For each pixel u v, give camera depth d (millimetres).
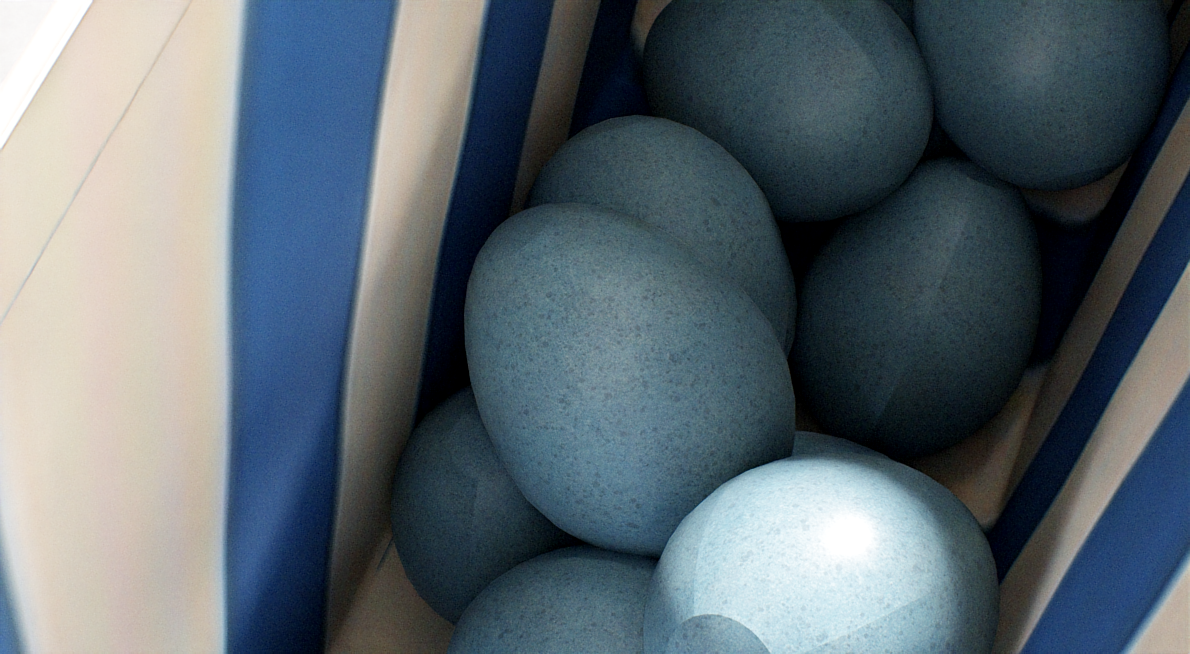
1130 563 301
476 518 511
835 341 565
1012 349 565
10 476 213
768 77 532
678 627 402
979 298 556
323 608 519
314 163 294
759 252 506
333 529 479
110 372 238
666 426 443
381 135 341
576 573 460
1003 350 563
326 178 307
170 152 220
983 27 534
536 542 514
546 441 449
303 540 442
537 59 485
